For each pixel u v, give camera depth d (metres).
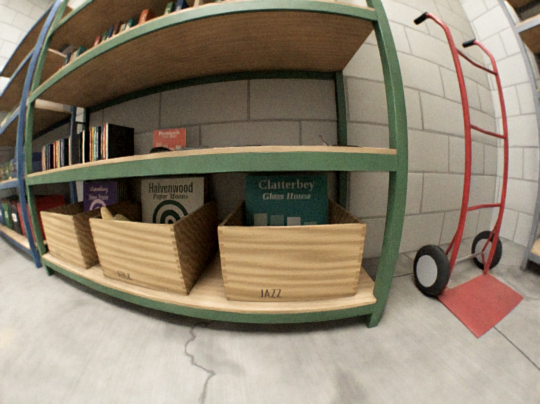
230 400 0.247
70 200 0.887
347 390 0.257
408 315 0.452
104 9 0.401
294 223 0.719
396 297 0.558
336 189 0.843
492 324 0.237
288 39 0.516
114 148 0.494
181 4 0.432
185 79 0.766
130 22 0.433
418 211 0.850
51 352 0.162
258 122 0.808
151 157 0.387
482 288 0.409
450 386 0.152
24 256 0.505
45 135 0.820
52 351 0.168
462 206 0.437
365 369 0.305
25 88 0.345
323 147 0.379
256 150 0.382
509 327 0.179
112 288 0.447
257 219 0.722
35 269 0.462
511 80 0.480
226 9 0.331
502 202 0.426
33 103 0.374
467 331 0.280
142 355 0.320
